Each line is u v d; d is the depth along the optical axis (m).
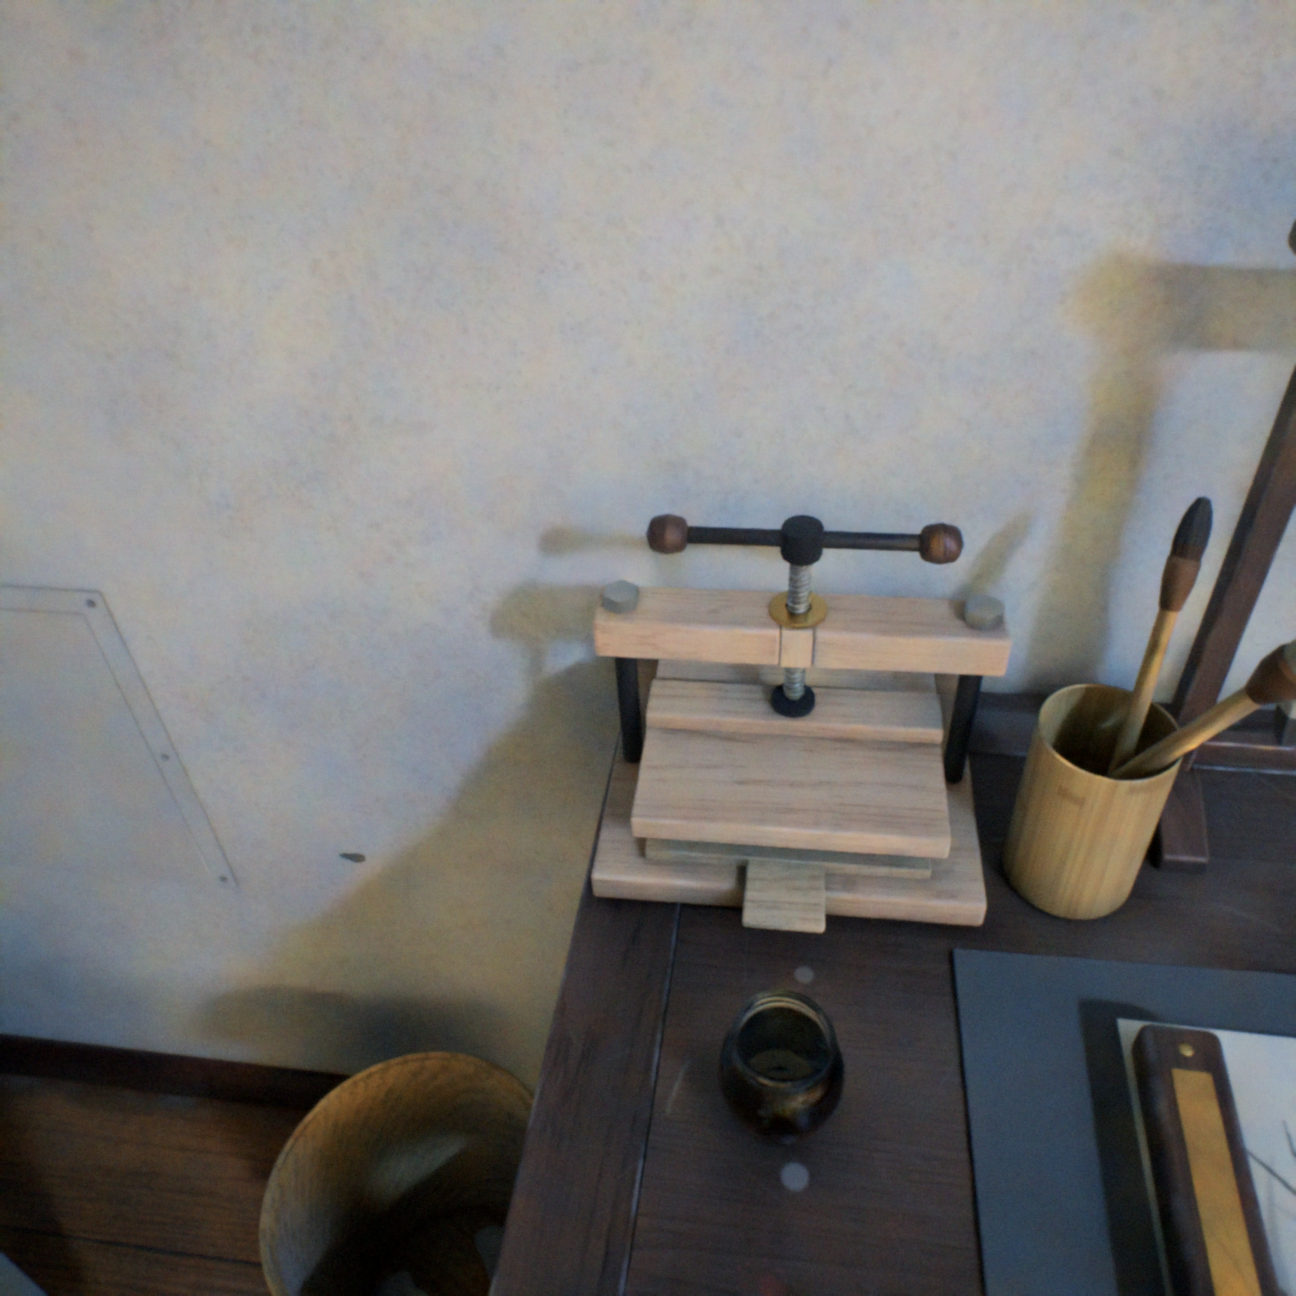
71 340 0.687
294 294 0.644
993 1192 0.504
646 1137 0.535
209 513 0.763
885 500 0.677
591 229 0.593
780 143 0.551
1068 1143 0.520
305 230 0.617
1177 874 0.636
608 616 0.605
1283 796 0.676
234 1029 1.260
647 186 0.574
